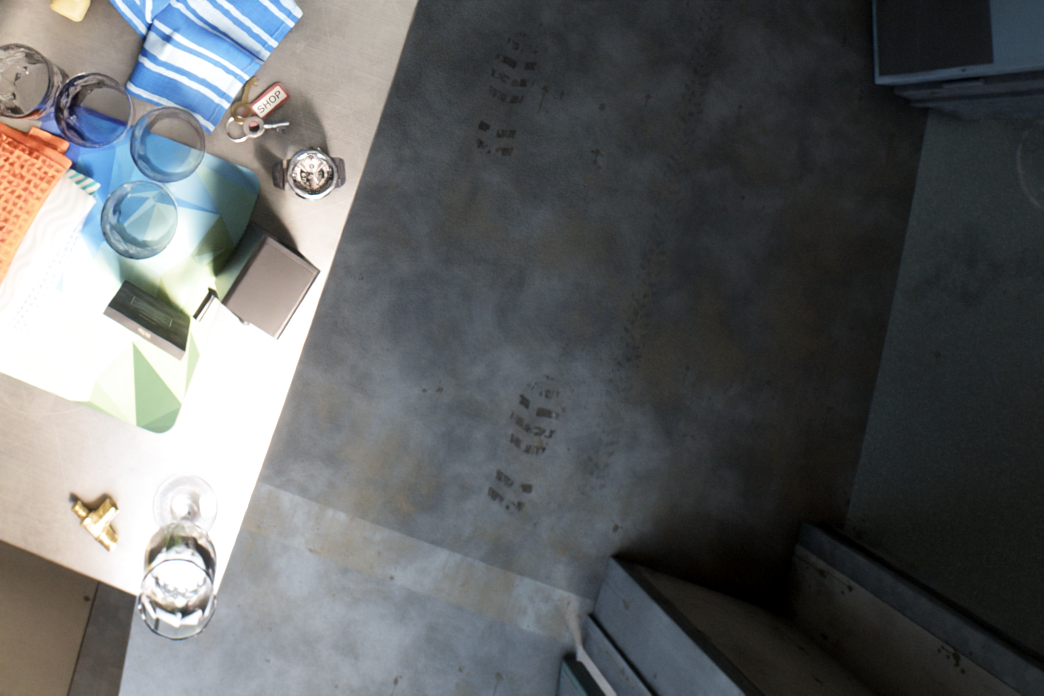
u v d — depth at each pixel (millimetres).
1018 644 1119
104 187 798
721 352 1612
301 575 1521
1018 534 1535
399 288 1637
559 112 1713
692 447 1573
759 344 1615
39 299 756
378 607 1510
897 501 1549
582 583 1519
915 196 1679
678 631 1275
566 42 1745
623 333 1620
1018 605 1506
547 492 1555
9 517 736
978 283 1641
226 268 749
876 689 1259
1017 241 1659
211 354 769
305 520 1543
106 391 758
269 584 1518
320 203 800
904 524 1540
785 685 1174
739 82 1729
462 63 1734
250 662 1487
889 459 1567
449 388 1597
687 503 1550
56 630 746
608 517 1545
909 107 1720
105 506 726
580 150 1697
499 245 1656
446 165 1689
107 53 829
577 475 1562
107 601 824
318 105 820
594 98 1720
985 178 1688
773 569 1523
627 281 1641
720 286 1639
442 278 1642
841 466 1564
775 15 1761
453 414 1586
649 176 1686
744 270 1646
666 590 1432
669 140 1702
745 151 1698
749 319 1625
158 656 1488
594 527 1541
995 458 1566
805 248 1656
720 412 1587
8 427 753
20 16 836
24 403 758
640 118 1712
